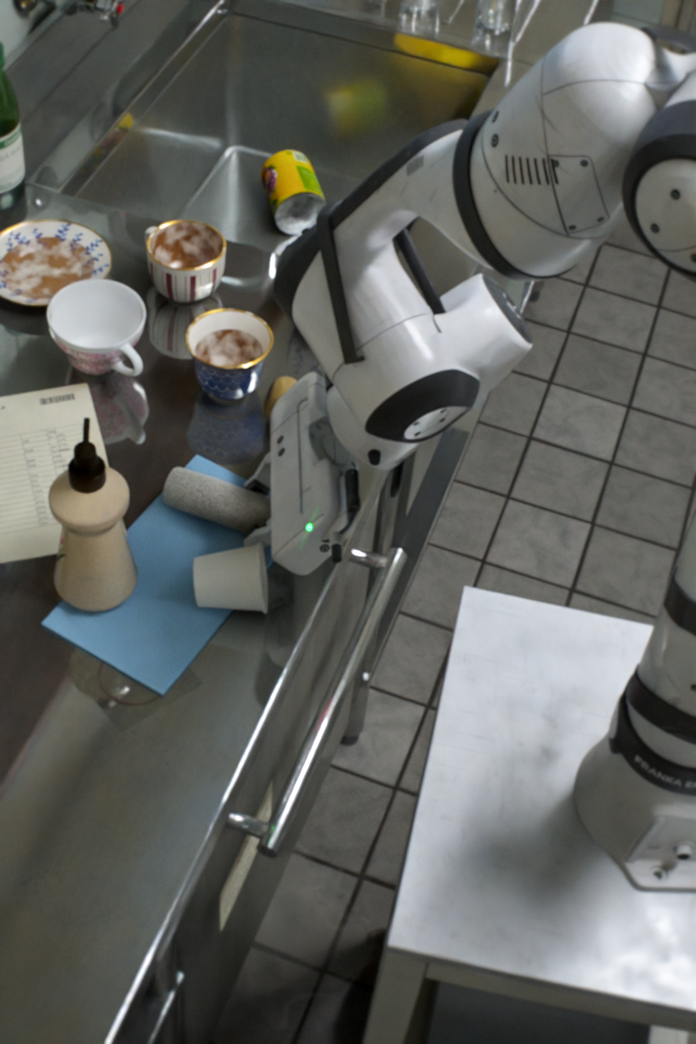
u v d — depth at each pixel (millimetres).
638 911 1183
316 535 1214
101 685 1220
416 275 1151
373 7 2000
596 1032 1629
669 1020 1149
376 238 1086
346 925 1981
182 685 1225
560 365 2772
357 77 2034
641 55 833
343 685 1503
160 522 1341
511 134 877
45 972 1044
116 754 1176
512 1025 1633
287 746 1622
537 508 2522
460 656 1356
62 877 1098
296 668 1273
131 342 1421
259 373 1430
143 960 1055
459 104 2003
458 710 1315
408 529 2231
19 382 1461
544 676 1344
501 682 1337
